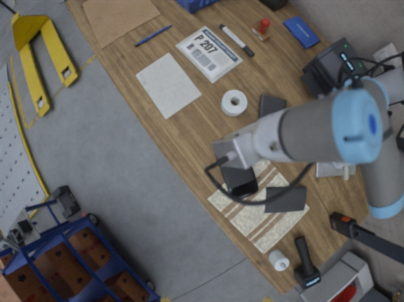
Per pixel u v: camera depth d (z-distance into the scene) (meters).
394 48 0.297
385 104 0.158
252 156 0.254
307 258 0.459
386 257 0.823
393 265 0.737
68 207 1.312
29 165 1.334
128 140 1.389
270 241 0.515
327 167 0.517
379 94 0.154
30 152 1.370
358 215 0.522
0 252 0.830
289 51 0.540
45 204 1.205
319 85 0.492
